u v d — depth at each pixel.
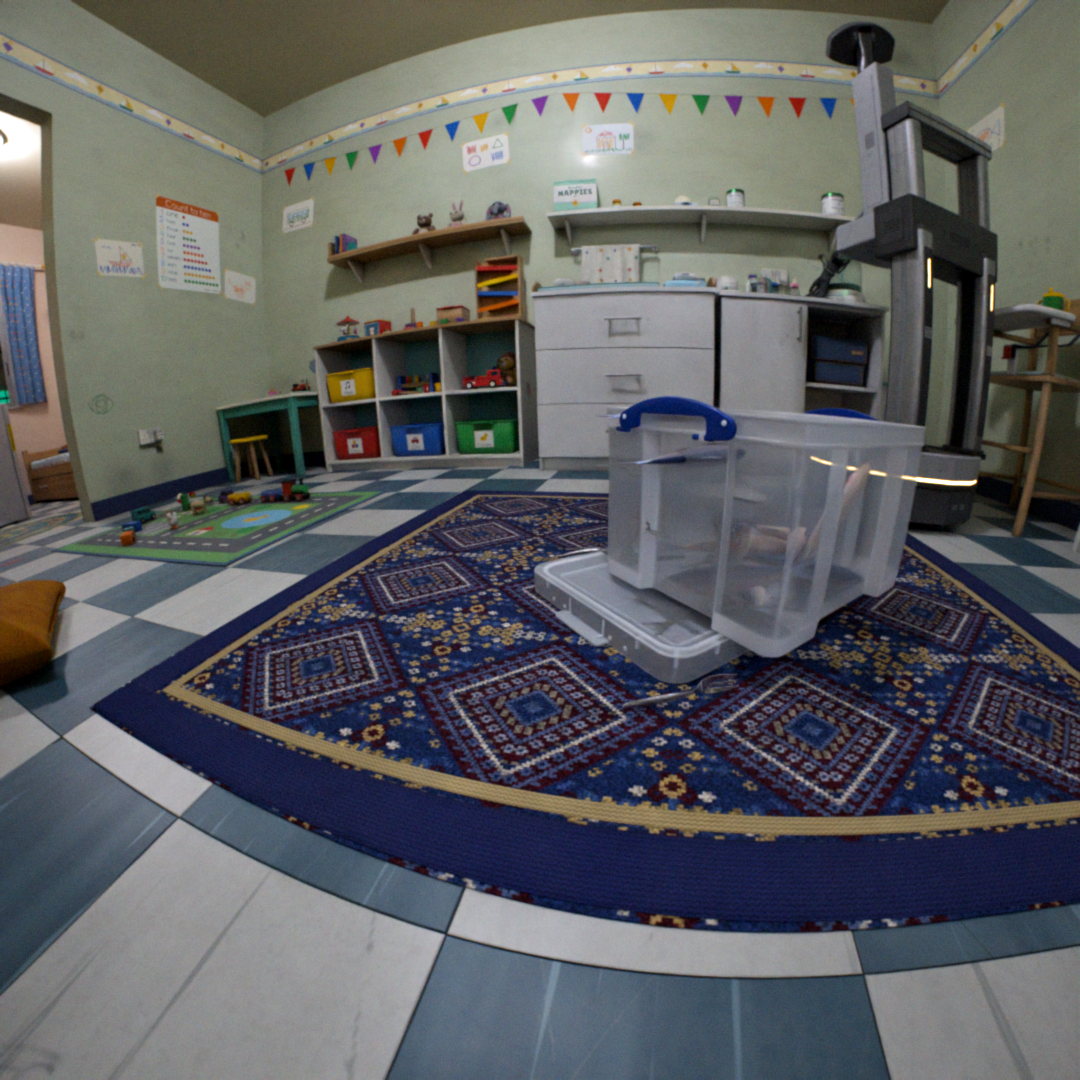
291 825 0.331
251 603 0.789
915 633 0.586
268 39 1.477
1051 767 0.289
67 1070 0.109
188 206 1.884
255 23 1.339
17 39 0.734
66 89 0.993
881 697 0.458
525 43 1.764
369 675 0.565
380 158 2.195
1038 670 0.438
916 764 0.348
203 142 1.813
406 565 0.967
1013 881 0.204
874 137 0.837
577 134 1.953
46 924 0.182
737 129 1.755
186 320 2.110
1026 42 0.774
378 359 2.341
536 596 0.798
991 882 0.211
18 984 0.138
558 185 1.981
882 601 0.702
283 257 2.555
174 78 1.456
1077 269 0.926
